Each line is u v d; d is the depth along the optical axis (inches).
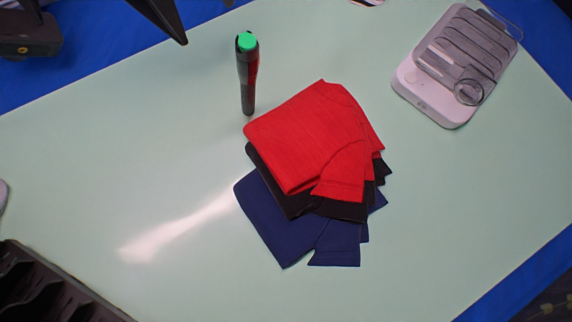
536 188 20.34
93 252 17.46
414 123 21.04
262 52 21.77
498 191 20.10
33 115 19.41
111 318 15.27
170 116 20.00
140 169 18.93
